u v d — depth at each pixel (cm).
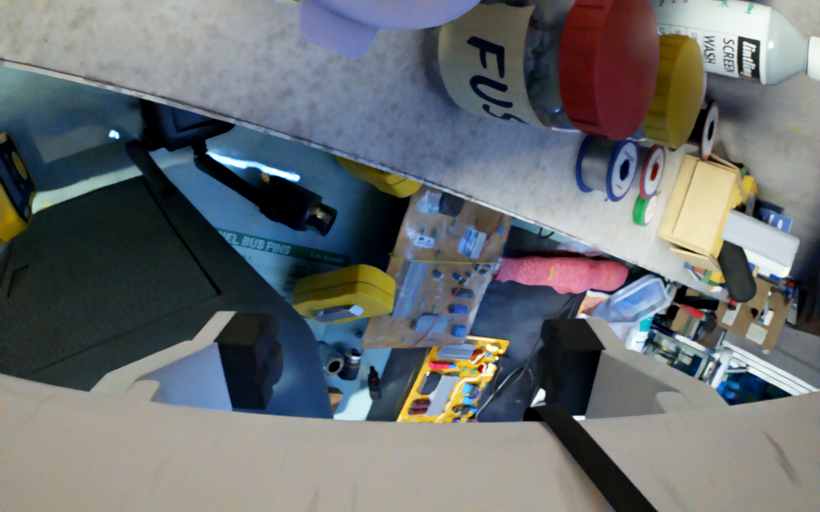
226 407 9.3
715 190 46.4
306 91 17.6
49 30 10.5
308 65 17.1
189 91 14.6
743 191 51.9
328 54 17.5
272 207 26.6
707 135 41.4
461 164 25.0
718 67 25.8
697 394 6.8
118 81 12.8
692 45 19.3
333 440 5.1
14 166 25.2
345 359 59.6
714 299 156.6
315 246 53.0
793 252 44.8
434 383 75.0
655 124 20.7
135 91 13.3
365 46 12.3
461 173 25.2
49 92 28.9
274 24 15.5
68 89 29.9
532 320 92.5
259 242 48.0
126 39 12.4
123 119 34.2
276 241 49.3
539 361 10.5
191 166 40.0
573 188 34.0
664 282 125.0
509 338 88.9
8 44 9.7
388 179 40.8
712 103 39.7
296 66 16.8
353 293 44.2
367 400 70.1
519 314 87.8
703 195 47.4
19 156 27.8
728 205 48.9
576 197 34.8
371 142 20.6
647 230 49.3
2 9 9.0
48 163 31.0
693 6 24.8
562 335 9.3
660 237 52.3
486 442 5.1
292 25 16.0
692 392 6.9
